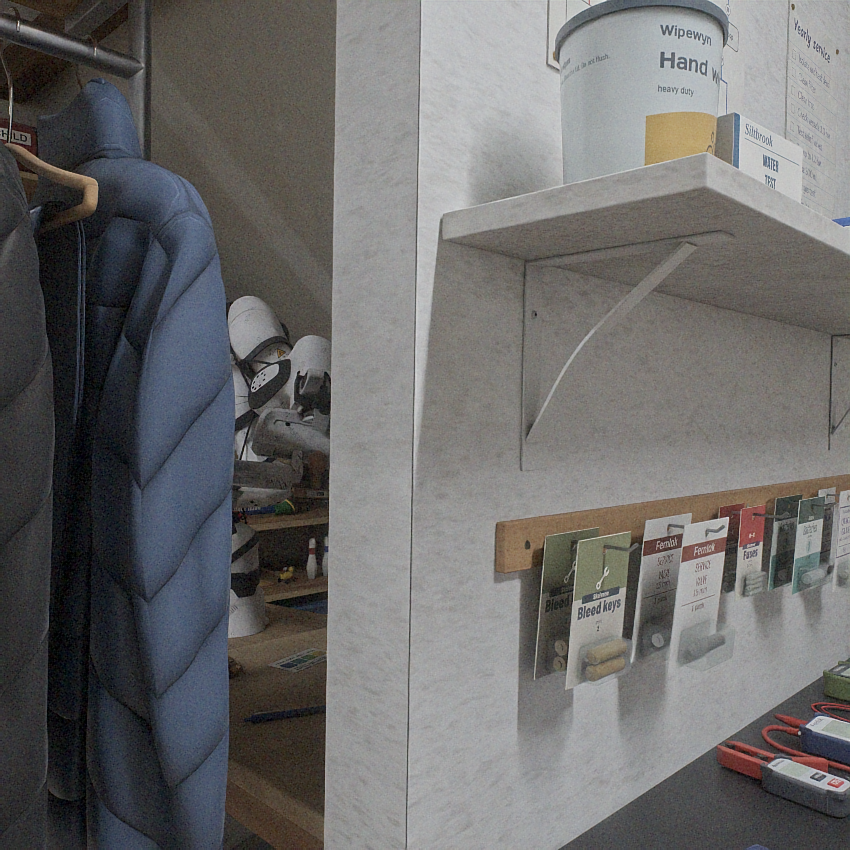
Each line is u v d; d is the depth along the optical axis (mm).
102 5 907
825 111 1212
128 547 633
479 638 664
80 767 728
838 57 1247
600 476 791
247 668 1198
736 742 927
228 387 671
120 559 661
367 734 640
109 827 673
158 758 684
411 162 602
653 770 885
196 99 2479
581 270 734
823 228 602
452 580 638
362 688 645
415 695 612
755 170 642
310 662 1227
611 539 695
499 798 689
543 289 715
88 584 721
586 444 772
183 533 650
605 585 695
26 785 562
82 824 735
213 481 666
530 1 691
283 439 1231
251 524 3133
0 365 541
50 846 750
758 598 1084
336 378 669
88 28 963
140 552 624
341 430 664
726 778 883
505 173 673
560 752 754
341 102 663
